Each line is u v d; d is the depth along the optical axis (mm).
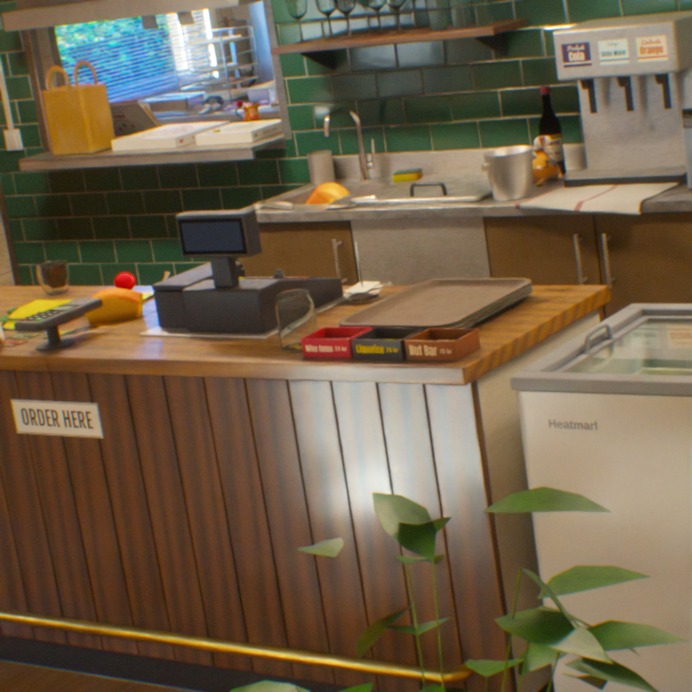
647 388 3745
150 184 7393
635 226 5587
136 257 7547
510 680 4125
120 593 4746
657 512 3814
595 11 6105
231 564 4499
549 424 3899
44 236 7803
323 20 6714
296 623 4435
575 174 5979
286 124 6933
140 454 4564
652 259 5587
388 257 6125
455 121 6526
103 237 7617
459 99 6488
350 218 6151
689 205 5455
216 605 4567
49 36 7616
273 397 4273
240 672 4644
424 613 4207
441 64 6489
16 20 7351
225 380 4340
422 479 4101
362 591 4292
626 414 3789
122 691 4818
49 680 4960
